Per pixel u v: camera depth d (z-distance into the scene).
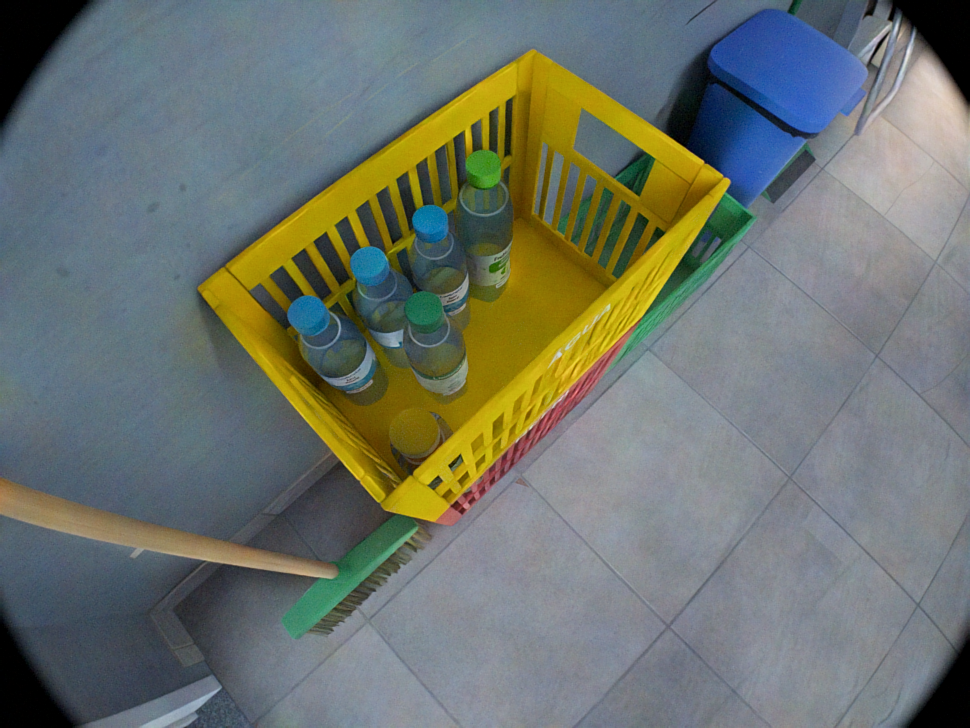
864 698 0.799
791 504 0.933
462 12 0.388
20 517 0.261
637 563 0.901
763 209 1.176
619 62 0.632
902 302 1.088
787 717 0.797
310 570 0.640
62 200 0.264
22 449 0.364
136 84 0.251
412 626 0.866
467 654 0.849
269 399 0.621
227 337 0.477
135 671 0.666
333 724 0.806
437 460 0.332
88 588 0.596
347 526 0.926
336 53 0.336
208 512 0.717
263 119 0.334
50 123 0.226
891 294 1.095
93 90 0.233
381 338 0.545
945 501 0.925
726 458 0.966
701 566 0.897
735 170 0.905
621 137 0.828
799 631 0.850
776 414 0.996
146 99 0.262
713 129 0.871
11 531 0.409
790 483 0.947
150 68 0.250
